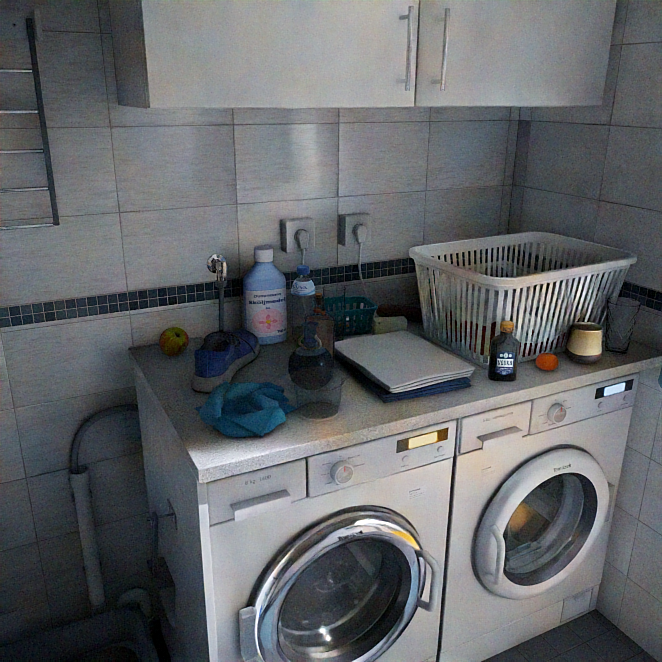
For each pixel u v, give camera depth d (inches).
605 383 67.33
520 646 75.87
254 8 50.03
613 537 77.17
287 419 52.90
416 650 67.05
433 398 56.69
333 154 70.96
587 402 66.95
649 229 66.79
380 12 54.70
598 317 71.38
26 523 68.12
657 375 68.51
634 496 73.51
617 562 77.19
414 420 53.61
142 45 48.06
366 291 78.41
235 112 64.79
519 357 63.75
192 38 48.69
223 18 49.24
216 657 52.87
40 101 55.33
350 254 75.80
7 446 64.78
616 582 77.80
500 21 60.20
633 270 69.22
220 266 66.41
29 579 70.20
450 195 79.66
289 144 68.35
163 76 48.59
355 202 74.00
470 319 62.58
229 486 50.28
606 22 65.80
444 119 75.93
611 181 70.03
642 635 75.45
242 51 50.61
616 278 66.24
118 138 60.66
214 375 56.97
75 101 58.13
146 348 67.14
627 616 77.04
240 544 52.67
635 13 64.61
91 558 70.14
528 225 82.02
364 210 74.85
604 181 70.84
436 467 60.13
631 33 65.32
